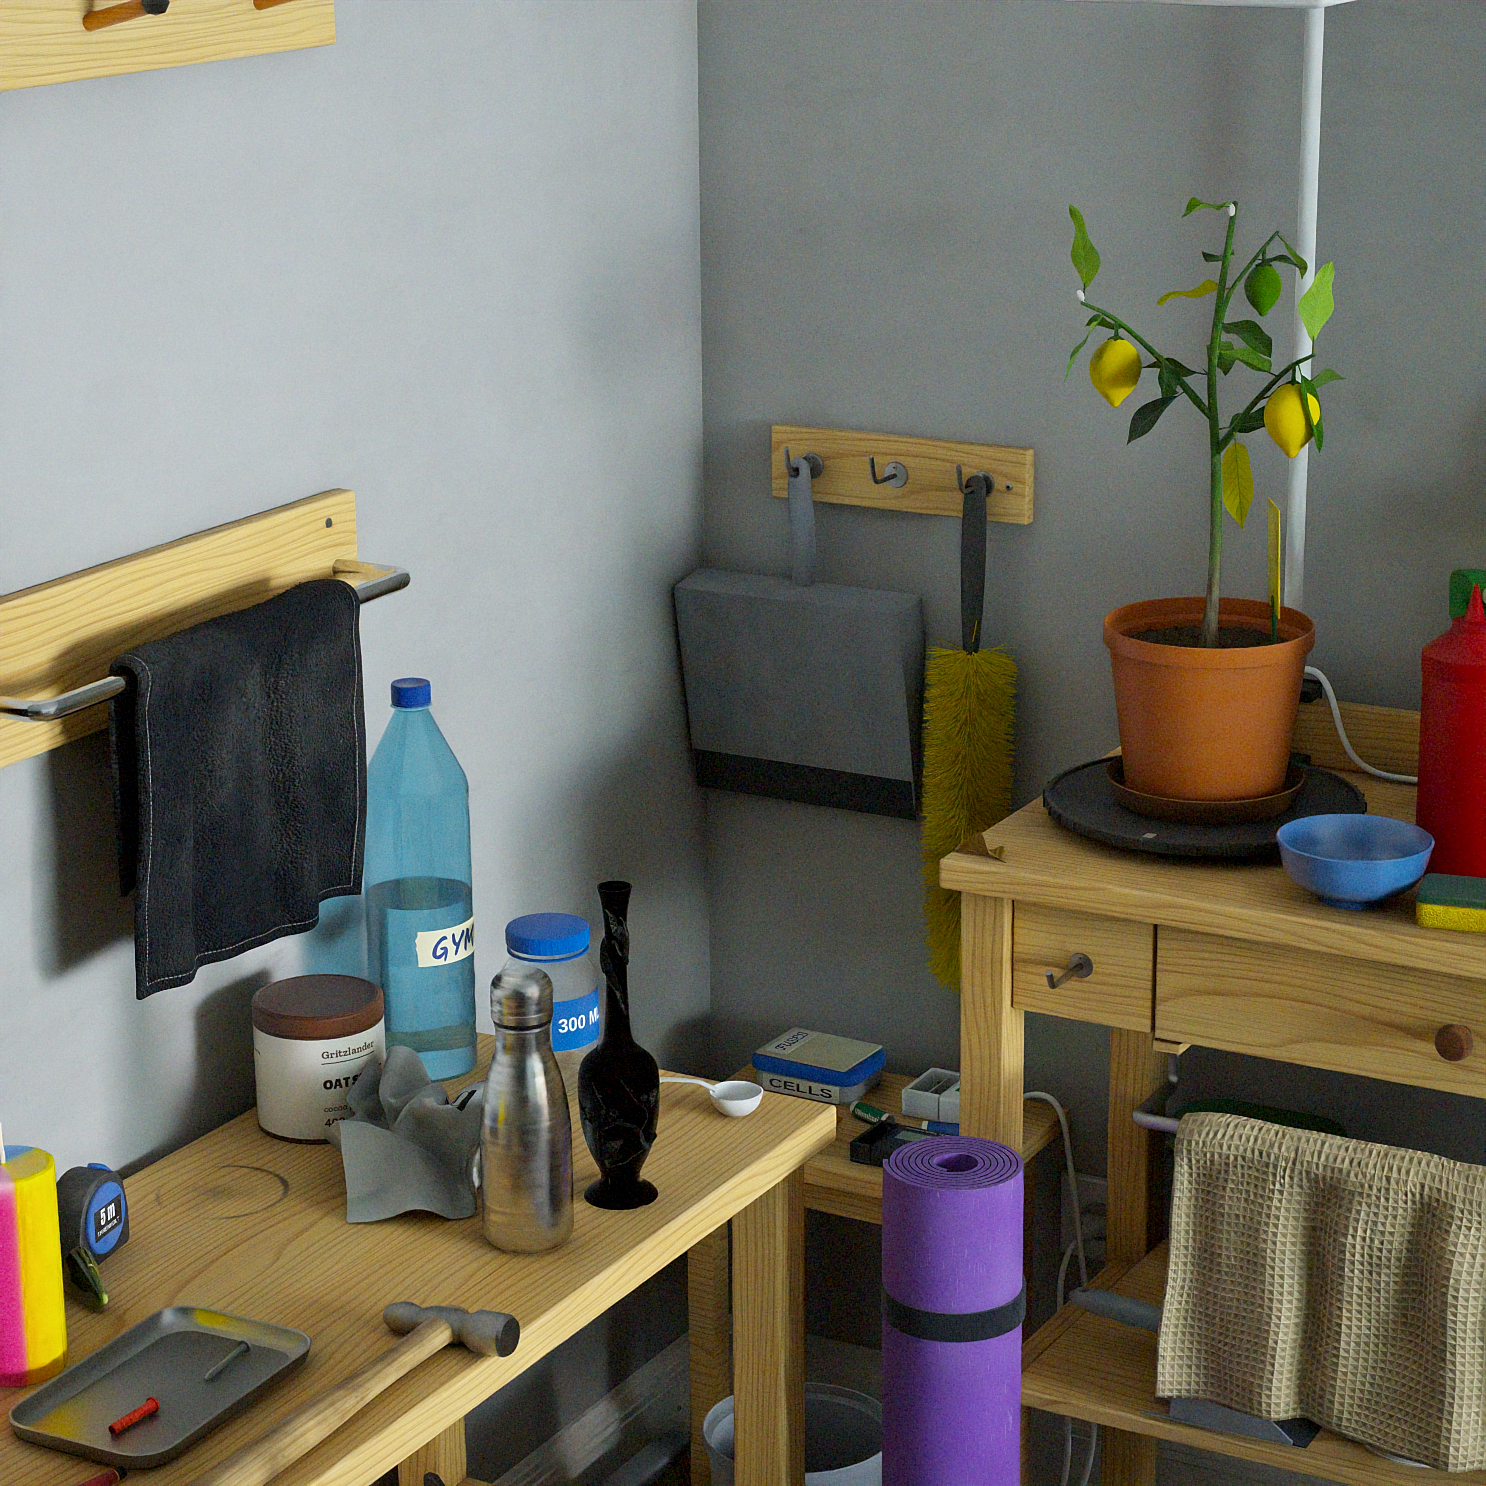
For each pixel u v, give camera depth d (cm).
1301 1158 271.4
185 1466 224.5
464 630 304.7
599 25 311.0
